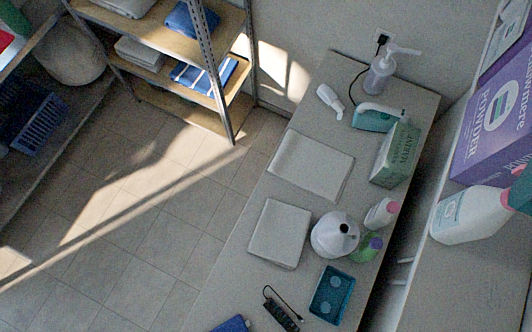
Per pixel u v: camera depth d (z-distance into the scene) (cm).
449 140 145.3
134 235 225.0
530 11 64.2
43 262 218.6
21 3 174.4
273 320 126.3
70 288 213.5
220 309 127.4
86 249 221.6
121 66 209.1
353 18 145.8
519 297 62.2
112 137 248.8
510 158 55.1
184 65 205.4
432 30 133.0
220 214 230.3
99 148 245.7
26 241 223.0
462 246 65.2
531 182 43.4
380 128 149.3
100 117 254.2
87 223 227.4
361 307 128.1
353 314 127.2
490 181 63.9
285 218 134.8
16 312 208.6
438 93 161.7
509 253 64.9
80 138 248.3
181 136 249.6
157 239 224.2
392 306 124.1
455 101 161.2
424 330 60.2
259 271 132.1
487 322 60.7
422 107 157.4
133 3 164.3
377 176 136.1
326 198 141.4
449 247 65.1
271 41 185.6
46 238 223.8
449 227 58.3
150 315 208.7
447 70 147.0
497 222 50.4
